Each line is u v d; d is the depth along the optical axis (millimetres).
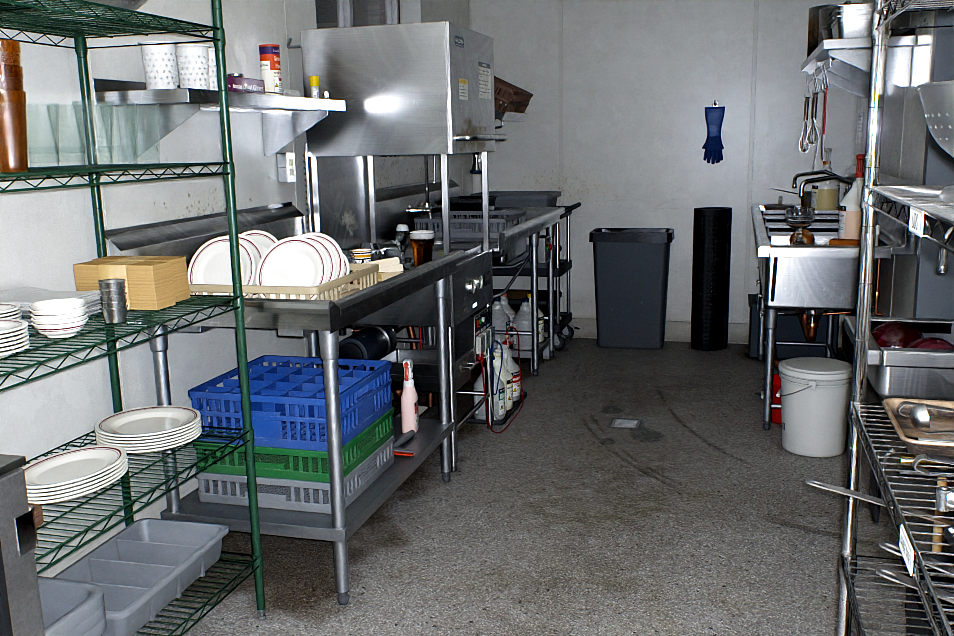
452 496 3601
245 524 2793
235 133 3363
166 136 2959
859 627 1516
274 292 2646
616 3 5902
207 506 2906
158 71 2688
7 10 1990
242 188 3422
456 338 4111
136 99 2584
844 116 5669
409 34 3531
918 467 1324
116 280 2193
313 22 3944
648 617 2664
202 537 2663
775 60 5713
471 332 4086
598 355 5862
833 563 2970
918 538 3137
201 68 2729
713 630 2586
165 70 2617
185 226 3037
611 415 4597
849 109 5654
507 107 5178
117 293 2152
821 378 3835
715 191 5962
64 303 2075
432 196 5370
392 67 3574
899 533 1192
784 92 5735
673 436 4255
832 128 5701
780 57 5702
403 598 2808
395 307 3785
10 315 2091
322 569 3011
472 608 2738
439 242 4657
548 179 6241
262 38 3530
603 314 6033
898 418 1567
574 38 6015
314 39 3638
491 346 4349
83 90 2518
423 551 3126
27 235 2392
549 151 6203
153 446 2355
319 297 2642
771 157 5829
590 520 3346
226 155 2439
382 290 2804
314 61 3656
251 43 3452
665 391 5004
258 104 2907
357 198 4269
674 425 4416
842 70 4567
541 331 5655
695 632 2578
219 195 3272
